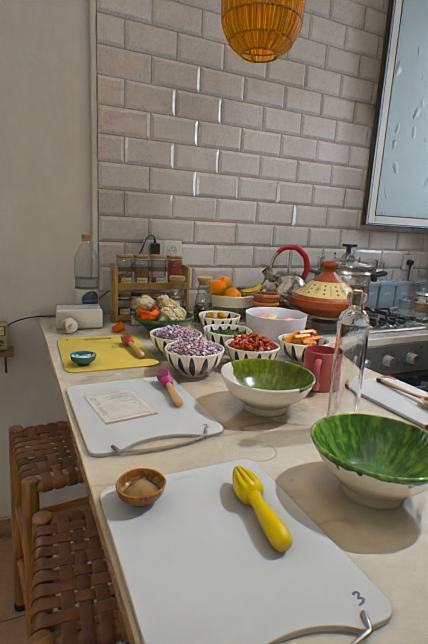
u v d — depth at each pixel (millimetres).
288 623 419
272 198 1980
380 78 2016
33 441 1282
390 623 434
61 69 1538
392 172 2154
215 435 796
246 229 1958
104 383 1001
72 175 1630
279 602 442
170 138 1722
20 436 1305
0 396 1697
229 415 888
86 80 1580
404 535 562
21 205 1580
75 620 721
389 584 482
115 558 498
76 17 1522
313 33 1885
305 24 1860
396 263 2407
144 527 539
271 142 1916
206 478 650
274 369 1001
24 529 1092
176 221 1813
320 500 625
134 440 751
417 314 2071
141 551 500
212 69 1738
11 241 1592
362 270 1940
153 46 1619
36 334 1703
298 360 1245
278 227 2031
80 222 1680
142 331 1518
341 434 711
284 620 422
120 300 1703
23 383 1723
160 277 1724
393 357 1657
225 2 1001
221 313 1538
